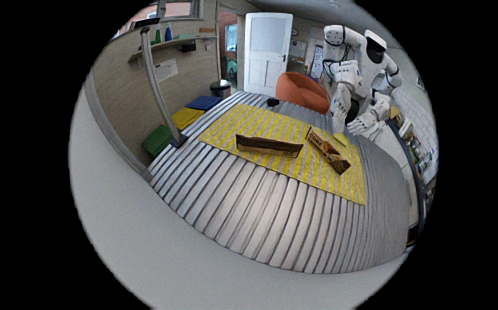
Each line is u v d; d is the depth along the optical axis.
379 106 0.254
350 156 0.355
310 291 0.051
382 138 0.668
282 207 0.249
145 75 0.529
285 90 1.515
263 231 0.213
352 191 0.263
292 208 0.247
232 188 0.287
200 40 0.806
